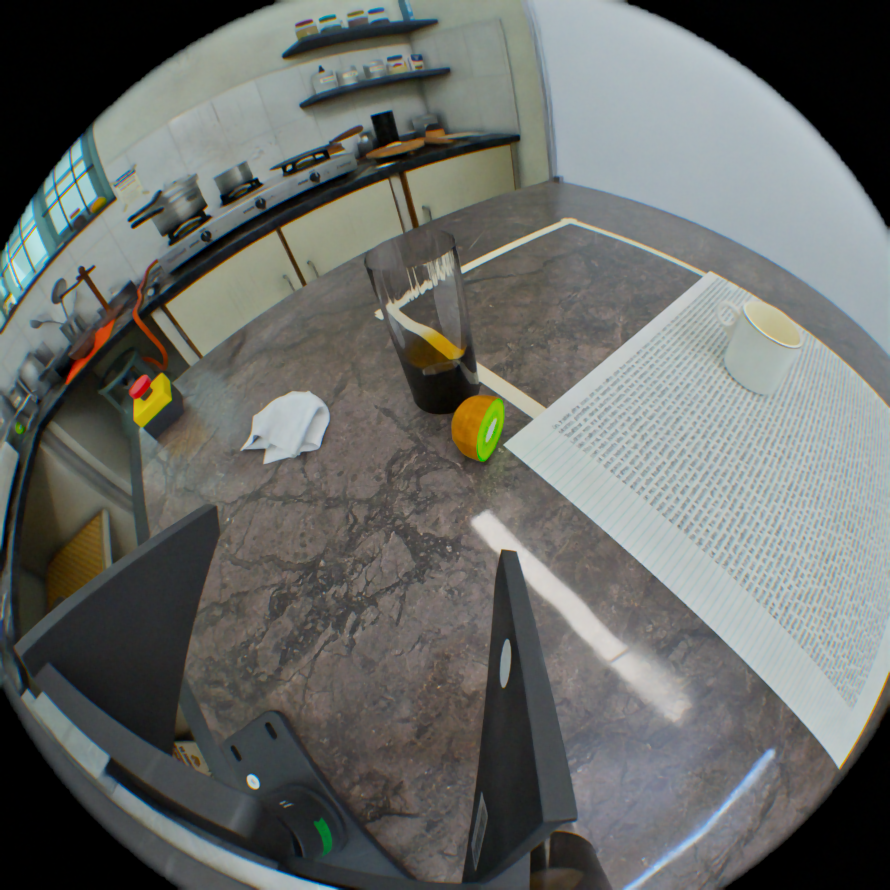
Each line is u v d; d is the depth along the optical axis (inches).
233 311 37.64
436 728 8.44
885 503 7.81
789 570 8.37
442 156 39.23
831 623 6.85
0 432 24.65
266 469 14.35
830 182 7.61
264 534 12.66
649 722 7.41
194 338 36.09
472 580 10.60
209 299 34.48
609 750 7.26
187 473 15.31
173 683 2.81
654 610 9.06
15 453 20.34
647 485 11.10
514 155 46.00
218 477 14.69
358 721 8.78
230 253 32.32
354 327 18.63
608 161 23.33
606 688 8.23
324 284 22.59
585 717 7.92
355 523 12.28
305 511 12.89
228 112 29.86
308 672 9.74
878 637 5.41
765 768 5.26
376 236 43.45
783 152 9.73
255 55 22.77
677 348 14.10
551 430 12.89
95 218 26.58
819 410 10.99
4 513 15.71
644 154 20.13
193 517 3.47
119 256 34.55
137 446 17.93
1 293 16.89
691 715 7.16
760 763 5.46
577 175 27.03
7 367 25.15
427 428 13.92
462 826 6.70
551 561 10.47
